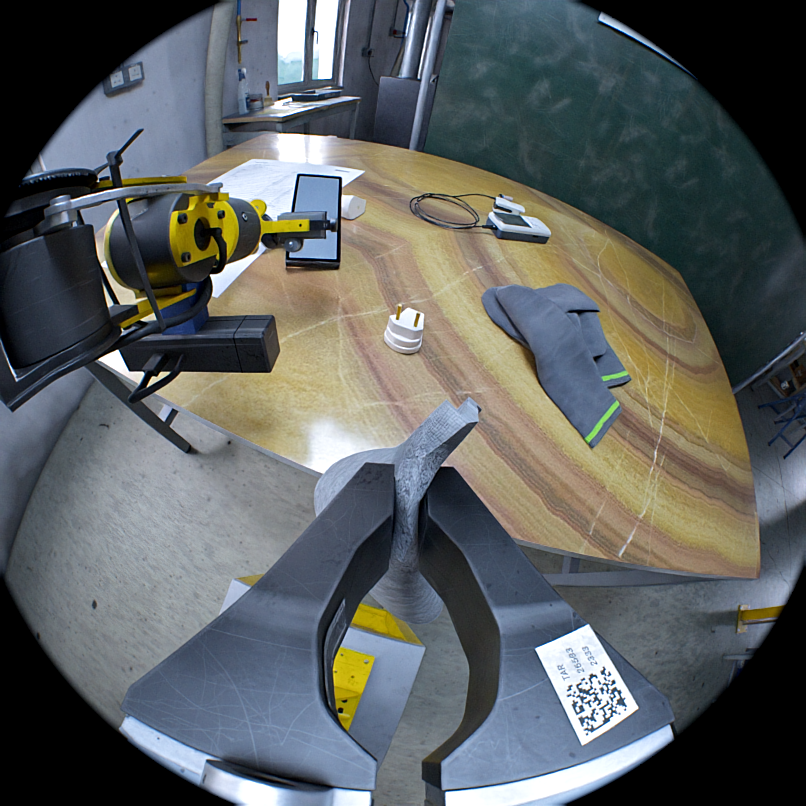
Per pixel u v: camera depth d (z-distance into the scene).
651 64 0.276
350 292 0.351
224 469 0.960
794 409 2.068
